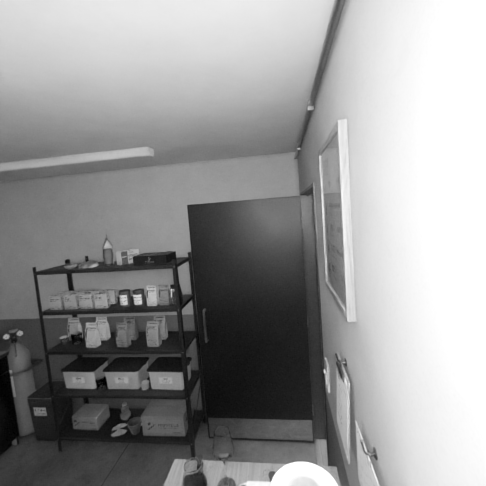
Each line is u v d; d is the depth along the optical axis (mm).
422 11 296
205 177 2444
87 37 707
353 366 735
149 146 1811
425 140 307
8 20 629
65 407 2694
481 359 240
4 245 2768
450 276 277
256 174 2386
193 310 2574
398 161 380
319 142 1071
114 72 882
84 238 2650
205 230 2290
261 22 699
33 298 2786
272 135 1767
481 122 222
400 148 371
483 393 240
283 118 1452
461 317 264
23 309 2813
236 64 889
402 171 369
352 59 564
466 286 254
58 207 2653
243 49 810
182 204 2495
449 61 257
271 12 667
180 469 1200
